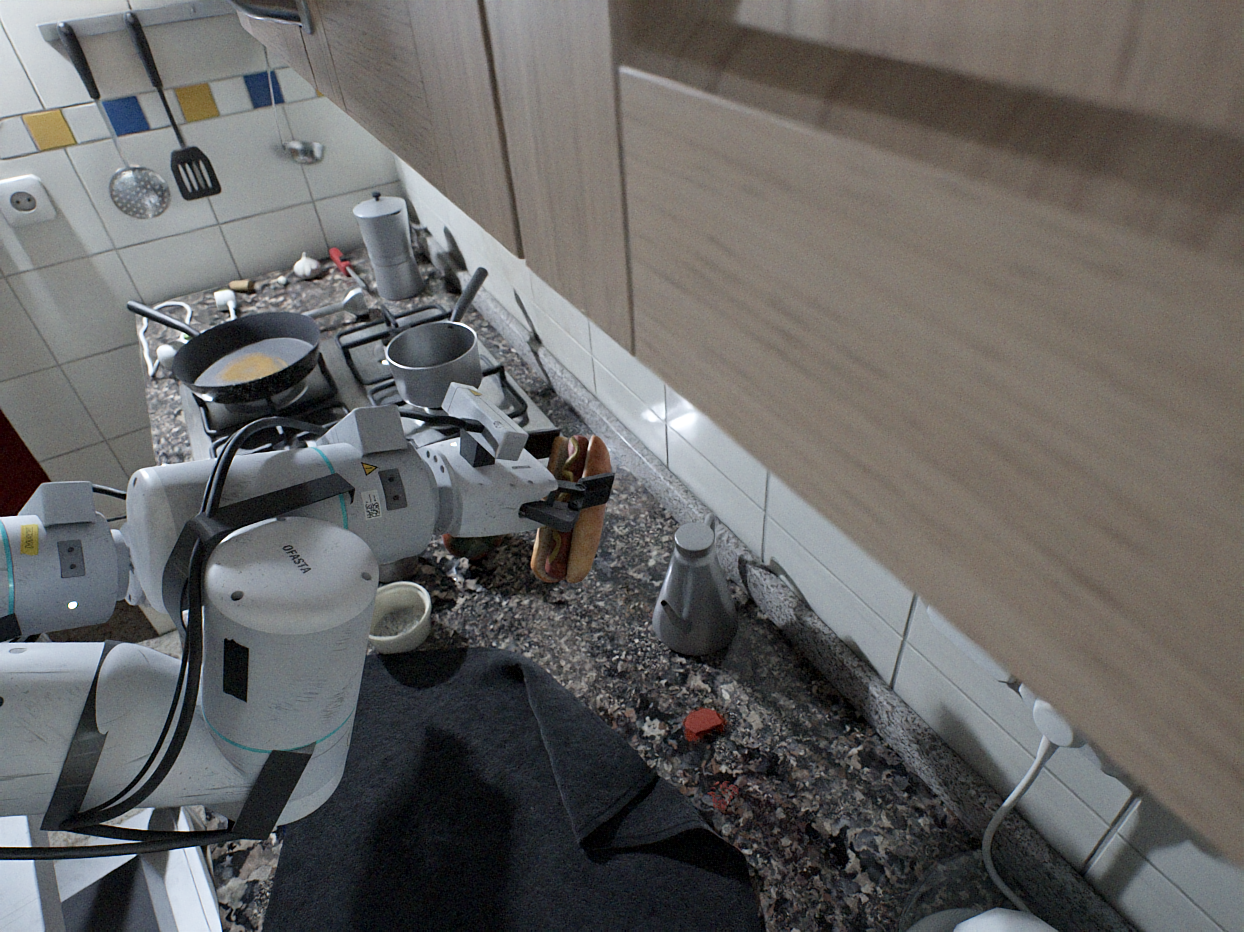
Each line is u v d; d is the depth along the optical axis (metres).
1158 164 0.078
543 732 0.772
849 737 0.764
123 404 1.746
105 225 1.550
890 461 0.126
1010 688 0.602
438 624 0.912
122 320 1.655
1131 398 0.086
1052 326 0.091
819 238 0.121
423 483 0.587
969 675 0.639
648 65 0.147
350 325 1.512
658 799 0.716
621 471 1.107
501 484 0.639
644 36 0.149
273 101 1.541
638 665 0.847
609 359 1.072
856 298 0.119
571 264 0.213
